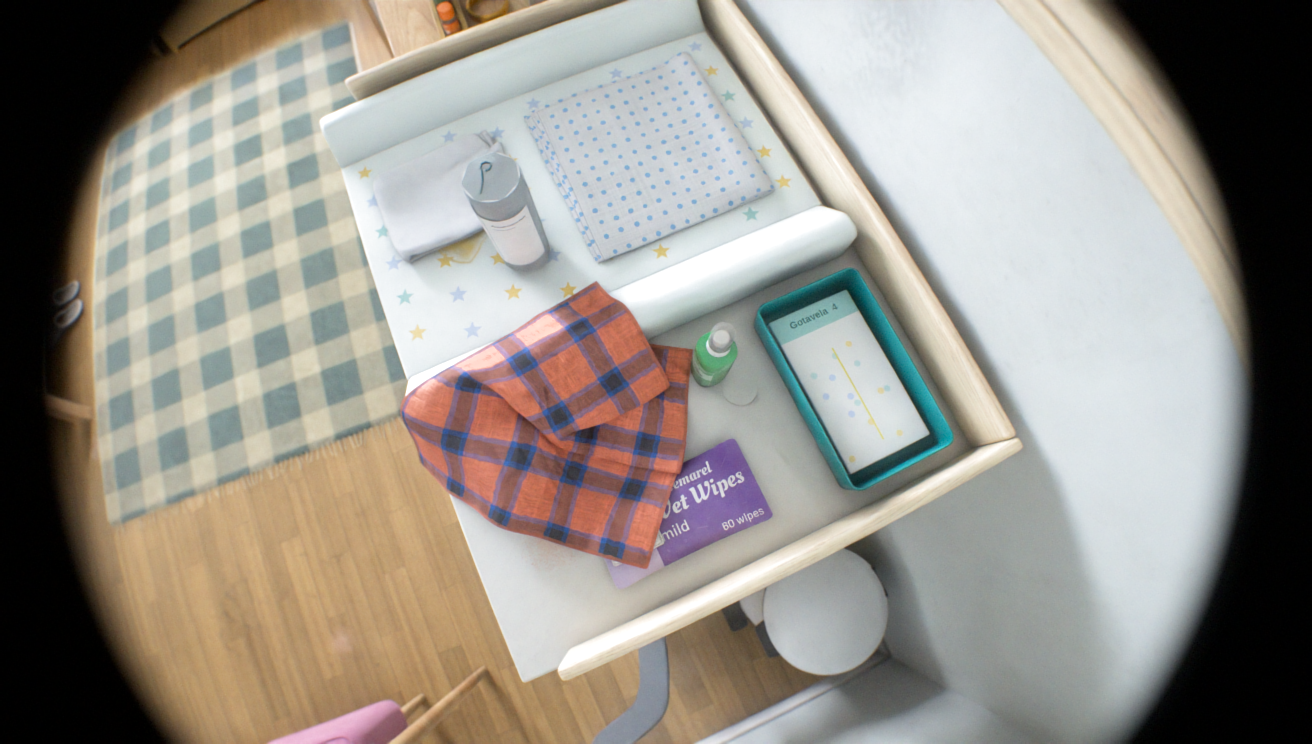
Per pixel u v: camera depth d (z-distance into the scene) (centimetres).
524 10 67.8
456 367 57.4
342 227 168.5
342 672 135.4
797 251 59.9
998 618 74.7
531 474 55.2
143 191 175.0
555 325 59.1
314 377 155.8
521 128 69.0
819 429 56.9
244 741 129.7
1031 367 50.8
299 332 159.5
